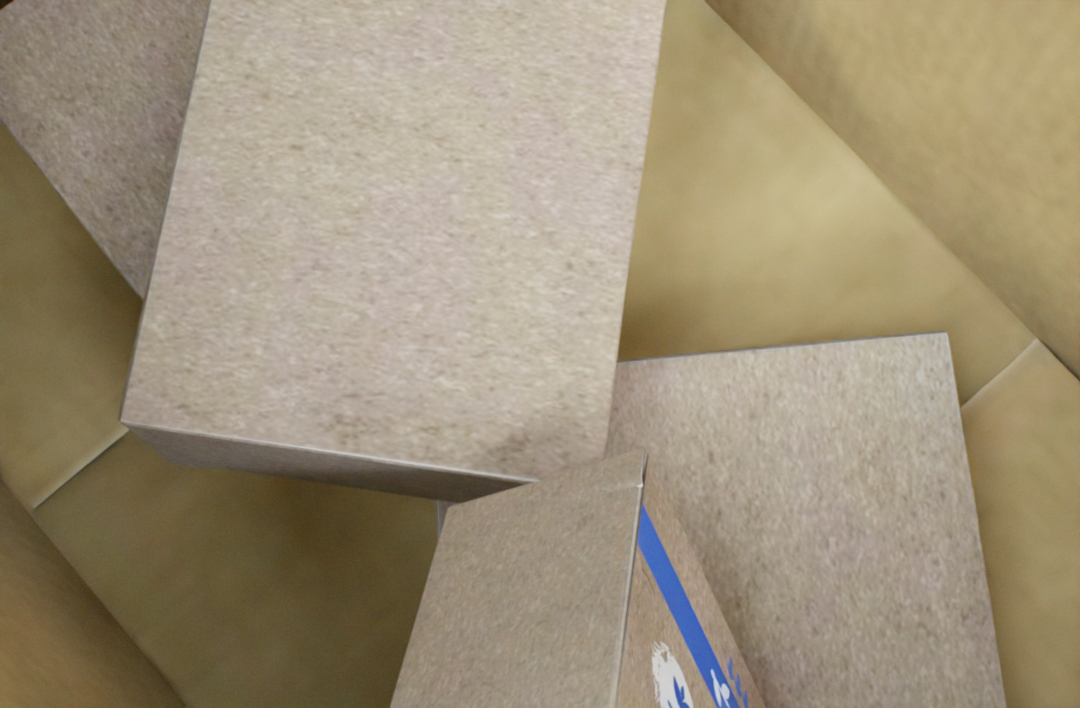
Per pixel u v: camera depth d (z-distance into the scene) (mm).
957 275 458
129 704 361
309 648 432
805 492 394
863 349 403
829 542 390
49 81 420
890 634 384
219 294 358
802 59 451
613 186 366
